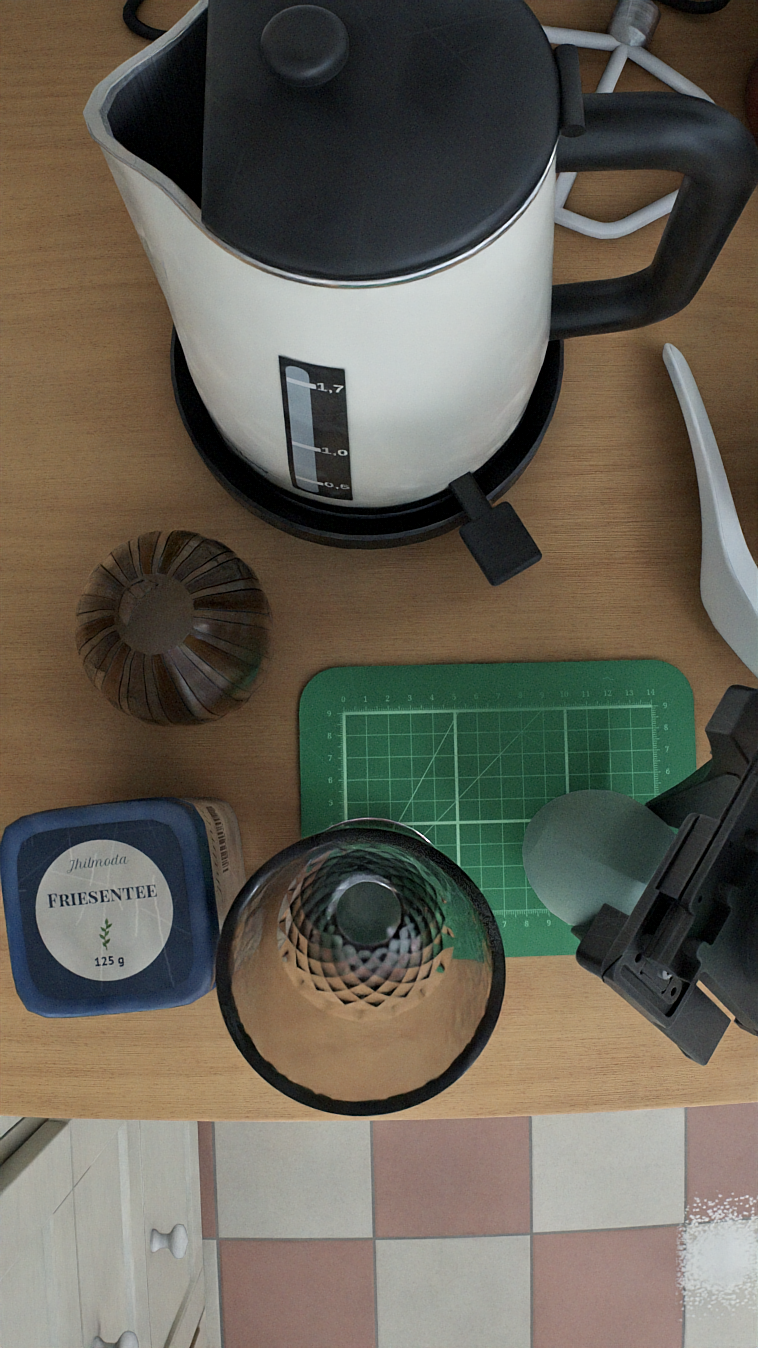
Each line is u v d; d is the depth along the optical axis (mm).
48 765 504
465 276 315
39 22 546
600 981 492
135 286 528
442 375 369
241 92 298
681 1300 1322
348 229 294
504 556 471
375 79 295
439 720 503
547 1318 1321
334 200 294
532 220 320
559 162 325
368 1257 1332
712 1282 1323
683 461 518
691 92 523
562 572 512
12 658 509
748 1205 1335
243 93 298
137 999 382
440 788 500
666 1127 1347
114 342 525
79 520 516
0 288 529
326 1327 1321
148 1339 926
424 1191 1341
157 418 521
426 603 511
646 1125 1348
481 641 509
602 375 522
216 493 517
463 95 296
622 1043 489
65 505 517
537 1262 1329
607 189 533
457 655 508
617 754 501
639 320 449
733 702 368
